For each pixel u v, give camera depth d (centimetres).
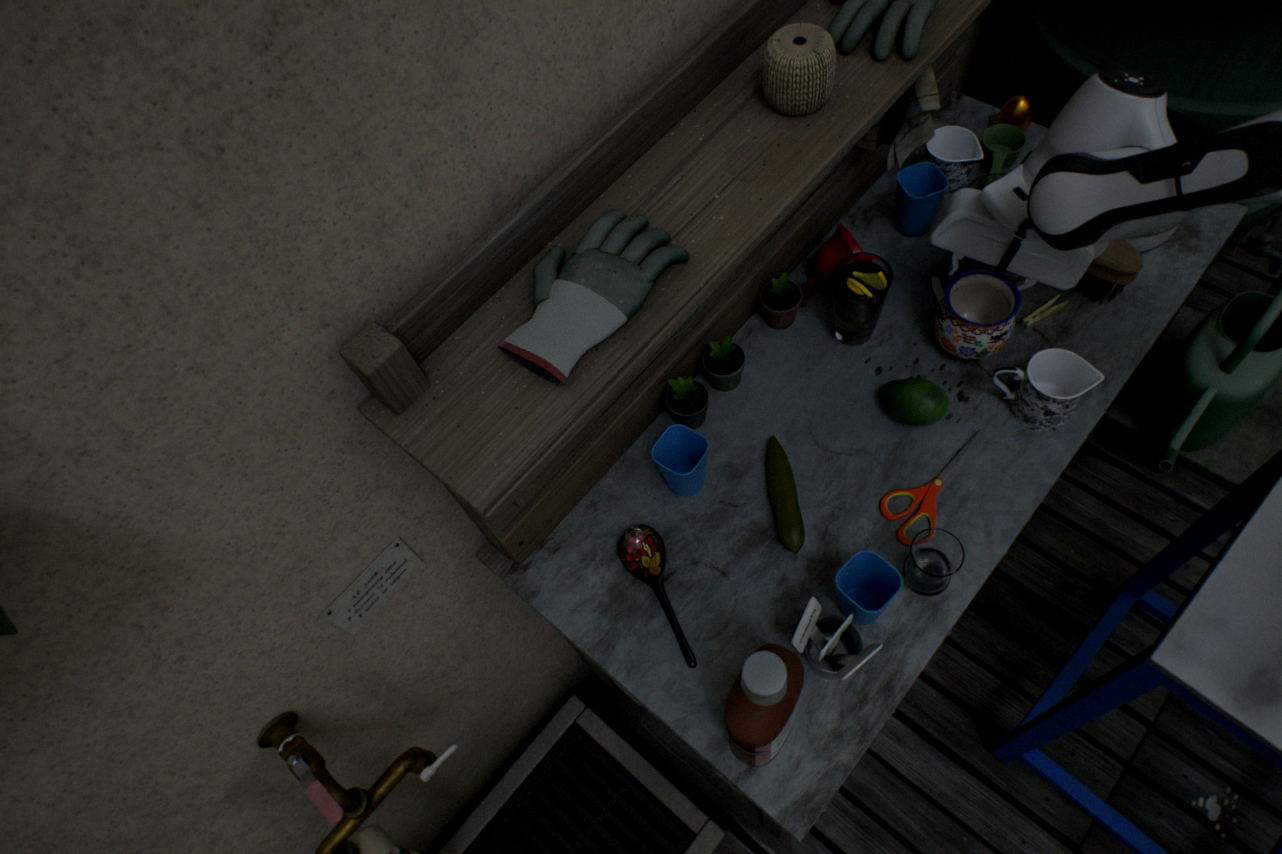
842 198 130.2
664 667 104.1
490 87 75.0
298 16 58.2
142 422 66.2
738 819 171.9
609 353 79.4
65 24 48.1
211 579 81.7
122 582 73.5
